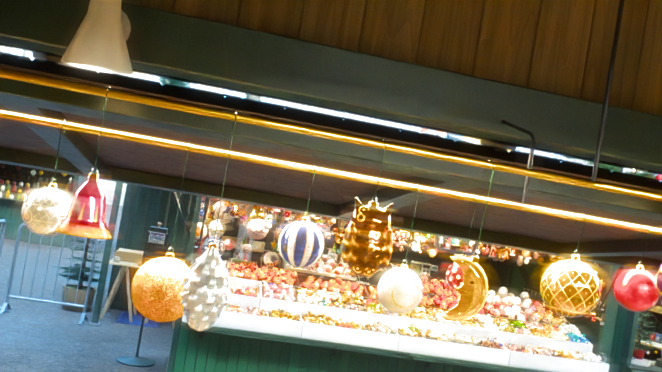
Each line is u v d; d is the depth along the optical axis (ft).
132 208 31.420
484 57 3.631
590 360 17.676
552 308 3.055
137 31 3.106
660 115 3.813
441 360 16.522
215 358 16.465
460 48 3.608
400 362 17.270
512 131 3.424
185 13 3.358
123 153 5.581
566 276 2.991
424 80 3.343
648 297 3.053
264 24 3.429
